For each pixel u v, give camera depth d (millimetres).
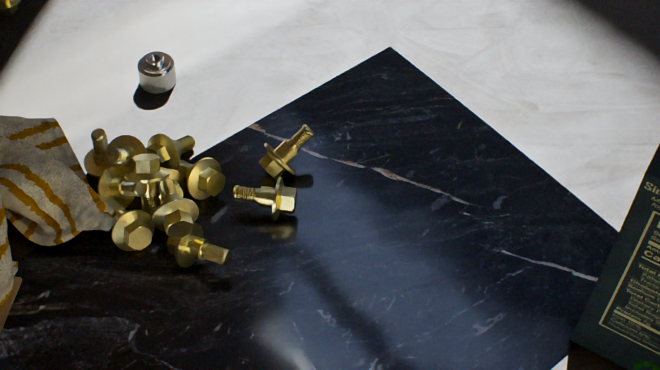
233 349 659
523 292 693
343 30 872
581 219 737
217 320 673
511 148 783
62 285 688
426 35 871
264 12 887
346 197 747
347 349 661
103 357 651
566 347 663
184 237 682
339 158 772
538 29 881
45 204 694
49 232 710
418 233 726
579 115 810
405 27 877
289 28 873
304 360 654
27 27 870
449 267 706
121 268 700
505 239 724
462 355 659
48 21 876
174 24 874
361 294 690
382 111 807
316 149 778
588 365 655
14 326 665
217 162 739
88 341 659
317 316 677
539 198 750
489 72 841
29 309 674
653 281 574
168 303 681
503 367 653
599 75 843
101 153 733
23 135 759
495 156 777
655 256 559
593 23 889
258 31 869
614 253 578
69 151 763
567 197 751
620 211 744
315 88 822
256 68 838
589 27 885
